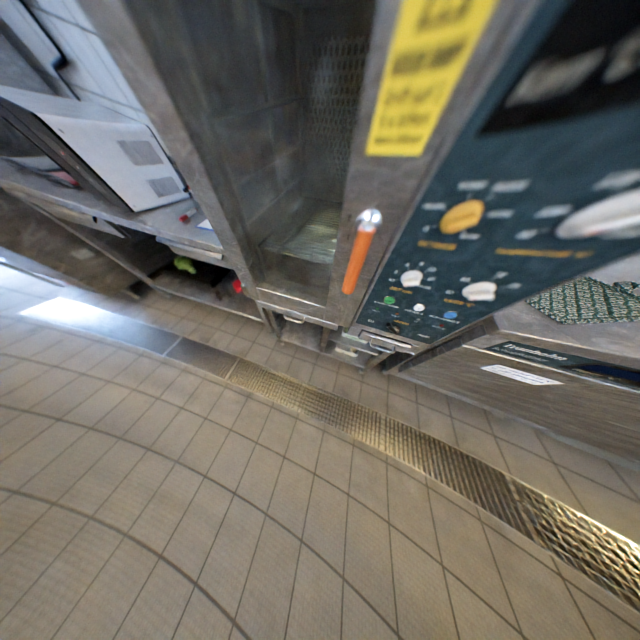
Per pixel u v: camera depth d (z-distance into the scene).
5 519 0.927
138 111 1.104
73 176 0.847
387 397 1.141
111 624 0.773
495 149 0.216
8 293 1.657
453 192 0.246
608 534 0.932
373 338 0.614
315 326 1.297
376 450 0.980
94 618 0.783
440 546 0.833
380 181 0.259
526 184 0.230
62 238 1.237
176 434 1.028
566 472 1.003
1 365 1.304
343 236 0.346
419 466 0.959
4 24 1.119
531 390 0.636
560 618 0.803
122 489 0.927
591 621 0.812
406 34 0.188
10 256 1.253
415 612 0.763
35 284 1.726
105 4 0.261
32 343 1.389
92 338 1.406
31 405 1.160
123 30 0.267
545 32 0.179
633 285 0.539
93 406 1.134
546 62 0.185
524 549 0.860
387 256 0.349
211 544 0.822
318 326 1.297
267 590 0.769
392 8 0.184
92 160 0.714
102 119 0.735
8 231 1.124
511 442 1.044
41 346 1.374
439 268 0.334
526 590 0.816
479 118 0.205
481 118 0.205
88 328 1.473
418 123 0.214
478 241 0.282
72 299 1.634
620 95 0.192
